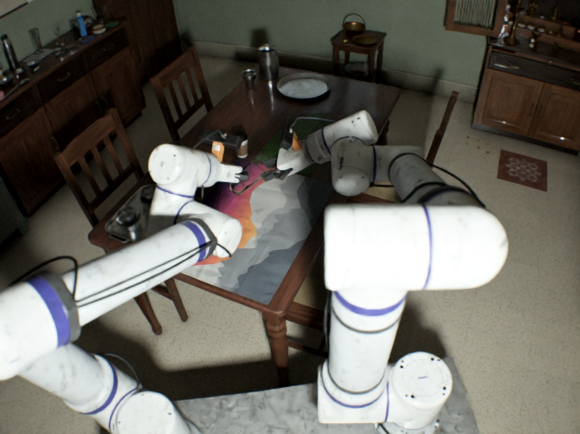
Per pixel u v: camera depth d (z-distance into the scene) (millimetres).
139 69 3950
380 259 627
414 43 3499
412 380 1060
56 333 638
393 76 3775
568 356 1963
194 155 1088
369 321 733
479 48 3285
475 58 3356
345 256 629
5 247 2638
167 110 2315
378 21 3500
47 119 2690
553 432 1703
